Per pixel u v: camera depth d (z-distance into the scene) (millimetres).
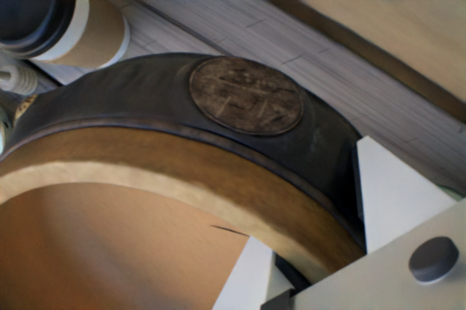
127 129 150
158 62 167
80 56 449
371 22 359
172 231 217
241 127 149
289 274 144
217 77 158
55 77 525
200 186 139
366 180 141
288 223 141
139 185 144
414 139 417
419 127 416
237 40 463
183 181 139
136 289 242
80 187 216
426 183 122
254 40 458
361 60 429
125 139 148
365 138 158
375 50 457
